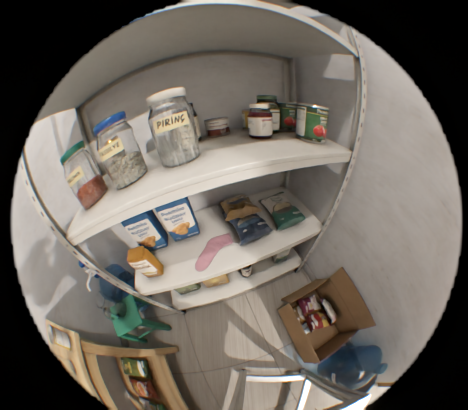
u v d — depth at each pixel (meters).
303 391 0.273
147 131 0.395
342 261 0.559
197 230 0.600
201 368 0.522
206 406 0.285
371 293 0.370
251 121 0.323
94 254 0.641
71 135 0.194
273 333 0.672
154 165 0.305
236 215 0.550
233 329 0.715
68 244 0.166
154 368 0.372
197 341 0.660
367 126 0.239
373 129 0.223
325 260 0.696
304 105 0.264
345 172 0.381
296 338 0.526
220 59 0.273
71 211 0.392
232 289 0.786
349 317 0.483
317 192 0.627
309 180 0.655
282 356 0.552
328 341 0.537
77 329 0.215
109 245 0.660
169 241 0.604
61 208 0.336
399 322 0.162
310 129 0.304
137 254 0.388
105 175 0.386
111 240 0.645
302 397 0.239
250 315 0.772
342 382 0.238
